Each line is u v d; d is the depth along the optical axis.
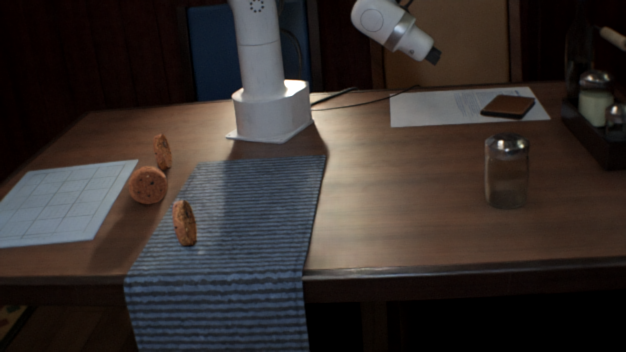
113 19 2.514
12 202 1.080
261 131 1.217
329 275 0.785
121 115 1.483
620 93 1.288
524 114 1.207
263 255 0.837
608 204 0.869
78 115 2.700
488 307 1.942
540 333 1.688
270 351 0.826
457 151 1.091
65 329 2.048
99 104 2.670
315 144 1.185
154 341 0.838
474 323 1.880
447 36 1.799
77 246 0.916
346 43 2.468
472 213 0.889
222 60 1.924
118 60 2.583
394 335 1.717
